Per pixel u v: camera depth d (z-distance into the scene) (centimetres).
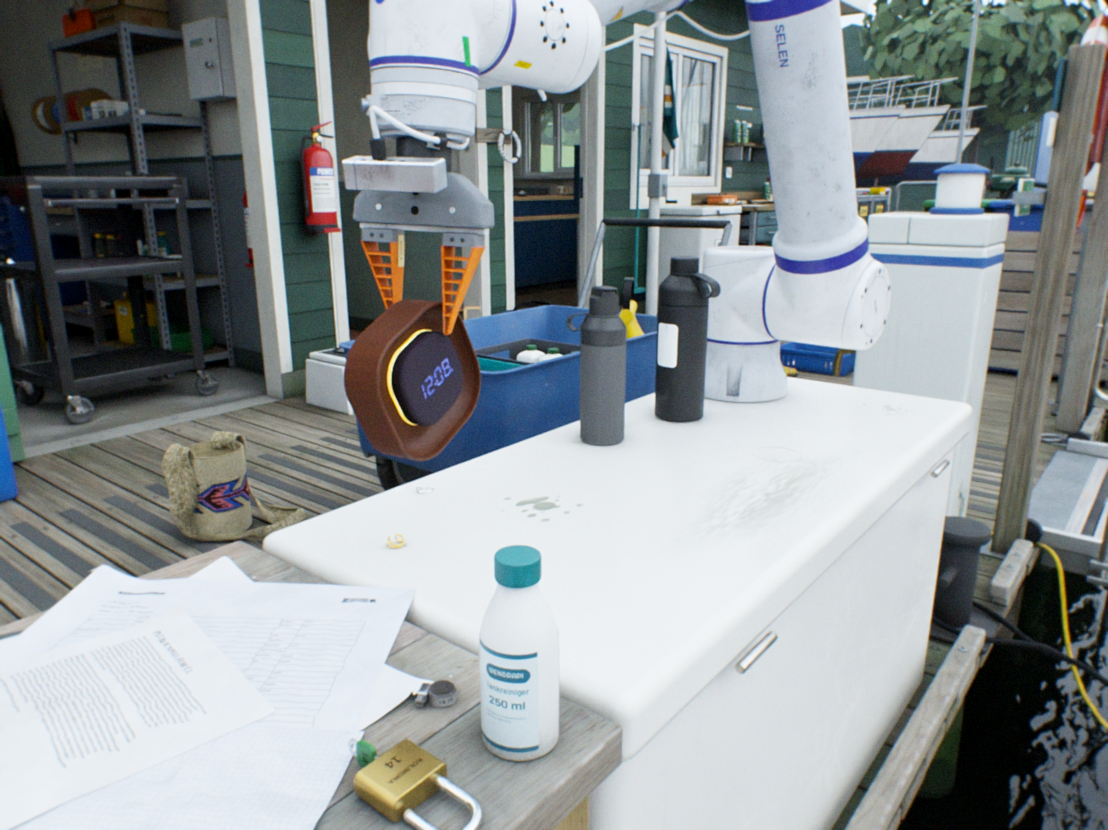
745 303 149.4
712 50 655.8
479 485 112.3
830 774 122.9
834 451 125.7
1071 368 329.9
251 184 375.3
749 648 87.8
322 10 377.4
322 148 374.8
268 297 386.3
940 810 273.0
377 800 52.8
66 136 461.8
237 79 364.7
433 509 104.0
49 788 55.0
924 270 197.9
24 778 55.7
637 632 75.0
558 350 248.9
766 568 87.5
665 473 116.5
